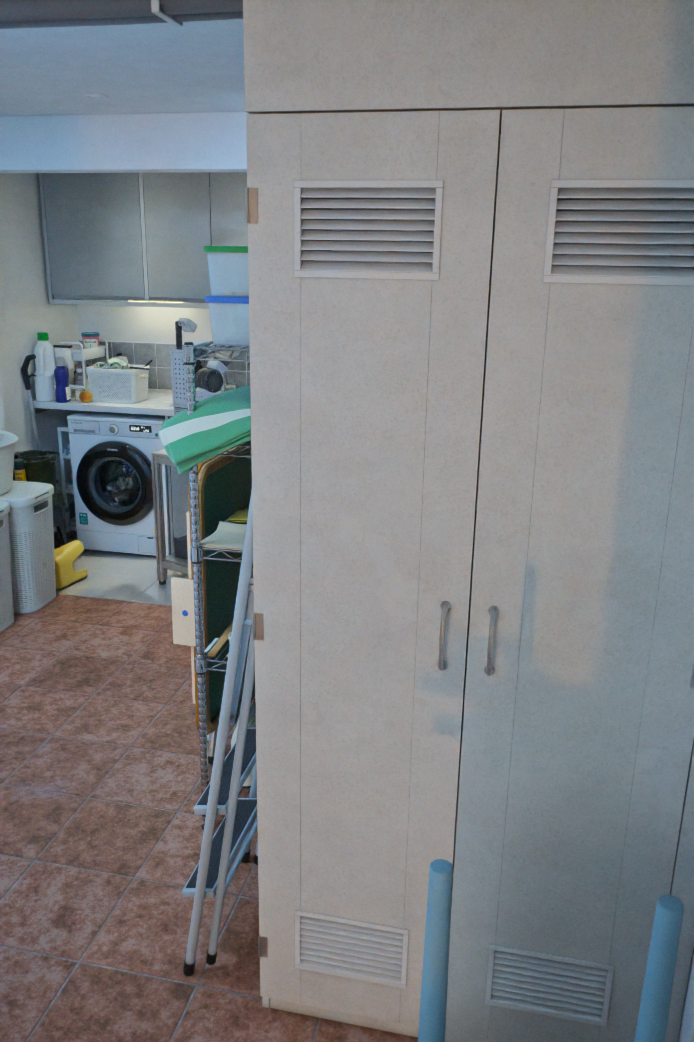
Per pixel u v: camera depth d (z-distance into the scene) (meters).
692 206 1.402
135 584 4.801
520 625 1.670
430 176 1.474
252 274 1.589
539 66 1.391
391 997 2.000
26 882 2.527
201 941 2.321
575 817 1.763
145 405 5.024
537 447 1.566
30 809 2.857
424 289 1.530
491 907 1.870
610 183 1.414
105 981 2.189
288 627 1.782
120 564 5.104
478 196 1.467
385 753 1.817
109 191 4.926
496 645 1.693
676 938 0.827
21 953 2.272
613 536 1.582
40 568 4.406
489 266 1.495
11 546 4.275
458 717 1.756
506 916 1.868
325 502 1.686
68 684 3.683
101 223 4.990
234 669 1.953
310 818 1.906
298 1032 2.054
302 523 1.709
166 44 2.537
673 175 1.394
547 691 1.697
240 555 3.044
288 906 1.989
